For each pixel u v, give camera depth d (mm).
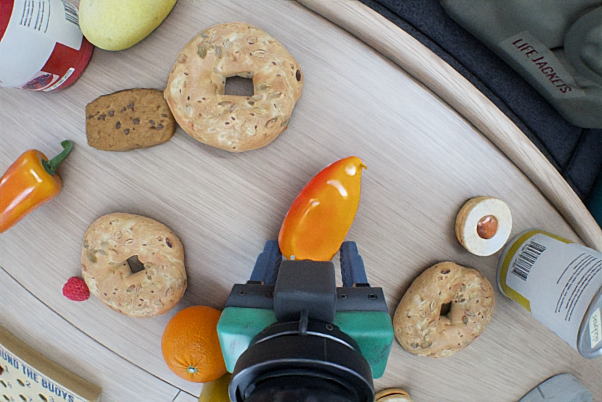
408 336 222
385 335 120
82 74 198
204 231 230
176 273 215
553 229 237
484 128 208
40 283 238
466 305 226
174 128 208
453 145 219
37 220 224
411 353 261
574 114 420
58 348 256
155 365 259
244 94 208
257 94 189
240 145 191
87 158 214
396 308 235
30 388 244
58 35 147
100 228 197
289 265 140
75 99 203
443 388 274
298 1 192
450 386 274
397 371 265
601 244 225
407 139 217
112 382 265
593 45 261
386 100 211
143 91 192
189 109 181
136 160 216
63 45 156
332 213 181
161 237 209
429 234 234
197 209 226
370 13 180
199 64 176
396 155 220
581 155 487
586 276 150
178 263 219
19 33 116
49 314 246
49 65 156
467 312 223
